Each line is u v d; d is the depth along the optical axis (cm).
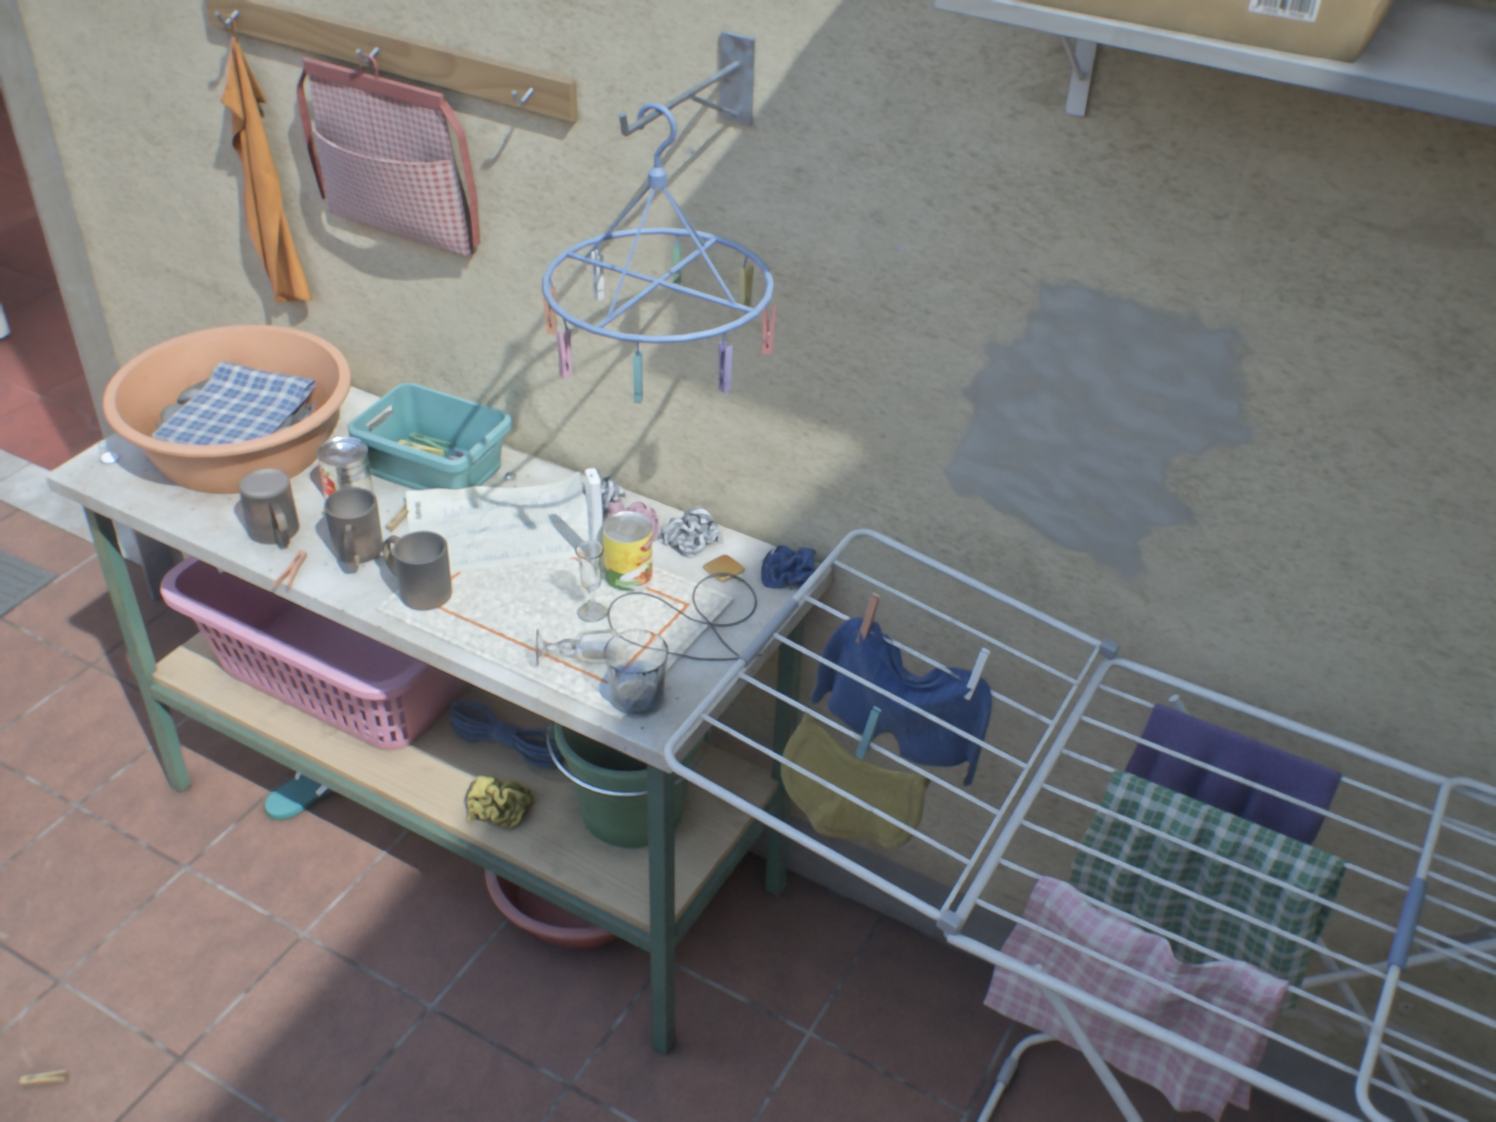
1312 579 196.3
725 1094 252.8
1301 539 193.9
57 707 320.4
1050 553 216.1
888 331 209.4
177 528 242.1
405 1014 263.5
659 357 234.4
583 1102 251.1
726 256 216.8
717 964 273.3
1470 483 178.2
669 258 222.5
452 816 257.7
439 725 274.6
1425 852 179.4
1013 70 179.3
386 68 228.8
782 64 194.9
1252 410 187.5
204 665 285.5
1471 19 147.6
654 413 241.7
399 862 289.8
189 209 274.4
